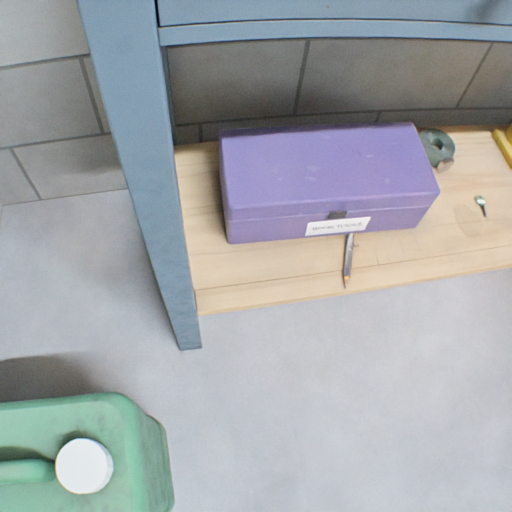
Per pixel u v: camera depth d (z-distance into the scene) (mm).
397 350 928
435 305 982
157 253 511
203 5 251
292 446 825
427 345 937
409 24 288
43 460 454
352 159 742
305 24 277
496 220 859
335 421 852
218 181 847
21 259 956
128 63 275
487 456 833
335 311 959
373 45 797
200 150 878
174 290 613
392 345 932
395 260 798
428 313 972
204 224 802
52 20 637
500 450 840
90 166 960
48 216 1011
